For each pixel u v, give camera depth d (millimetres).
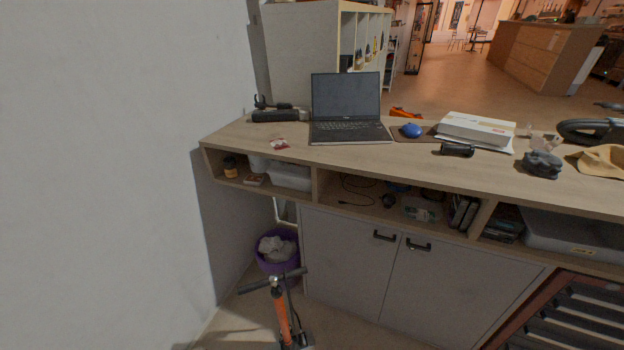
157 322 998
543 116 3673
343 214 871
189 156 991
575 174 677
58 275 655
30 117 552
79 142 643
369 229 865
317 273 1167
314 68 1153
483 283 804
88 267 719
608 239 698
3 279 561
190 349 1196
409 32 6344
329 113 1037
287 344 1128
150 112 806
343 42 1377
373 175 724
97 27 634
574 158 744
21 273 587
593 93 4573
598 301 672
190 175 1014
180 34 855
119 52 691
